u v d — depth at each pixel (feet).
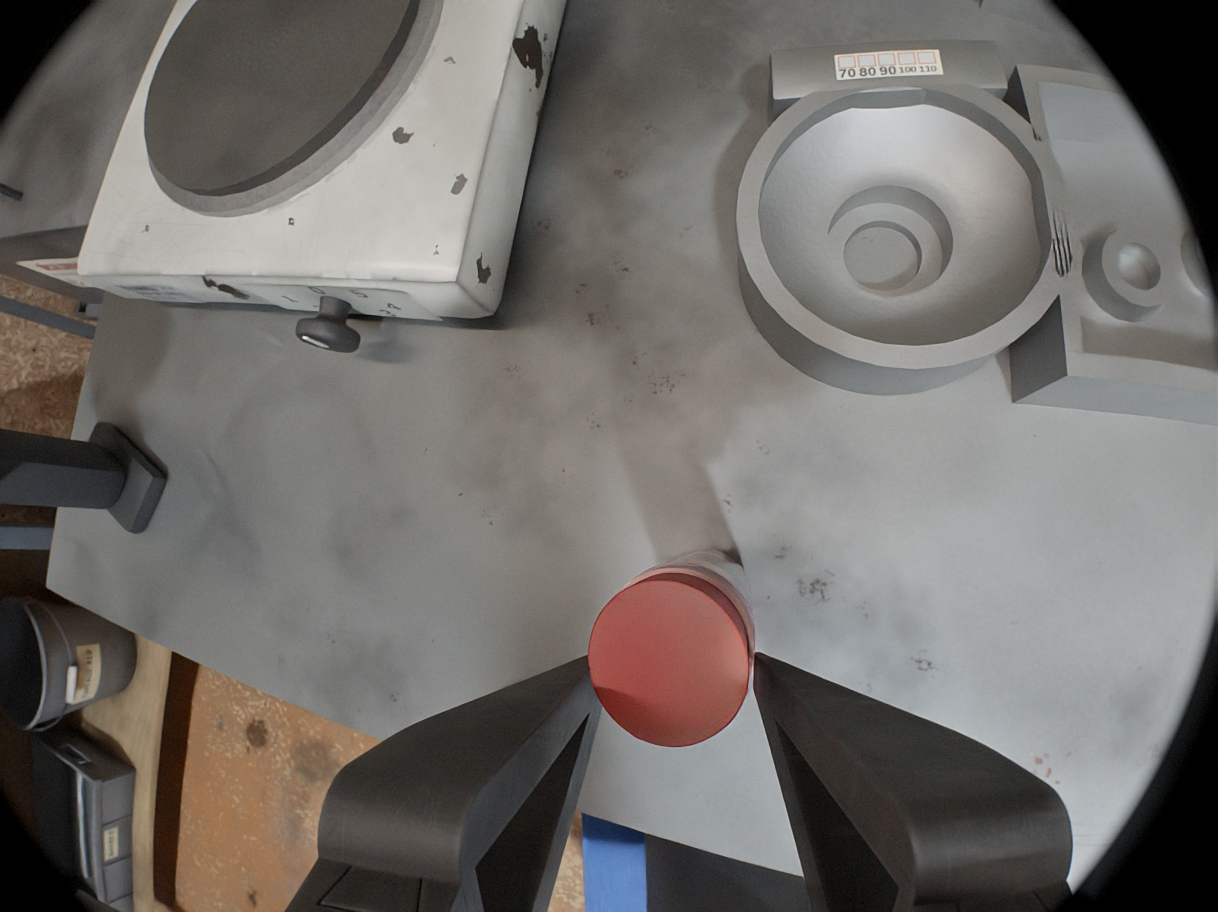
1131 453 0.650
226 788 4.515
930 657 0.697
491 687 0.862
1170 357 0.625
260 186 0.834
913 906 0.175
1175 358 0.622
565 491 0.865
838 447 0.761
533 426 0.893
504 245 0.835
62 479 0.946
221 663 1.019
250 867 4.364
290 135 0.798
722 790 0.750
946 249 0.714
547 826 0.324
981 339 0.593
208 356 1.117
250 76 0.848
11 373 4.032
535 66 0.830
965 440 0.715
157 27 1.542
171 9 1.536
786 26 0.850
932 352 0.607
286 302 0.946
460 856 0.204
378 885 0.203
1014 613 0.674
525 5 0.783
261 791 4.405
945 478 0.718
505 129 0.783
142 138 0.991
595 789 0.799
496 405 0.915
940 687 0.689
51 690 3.359
